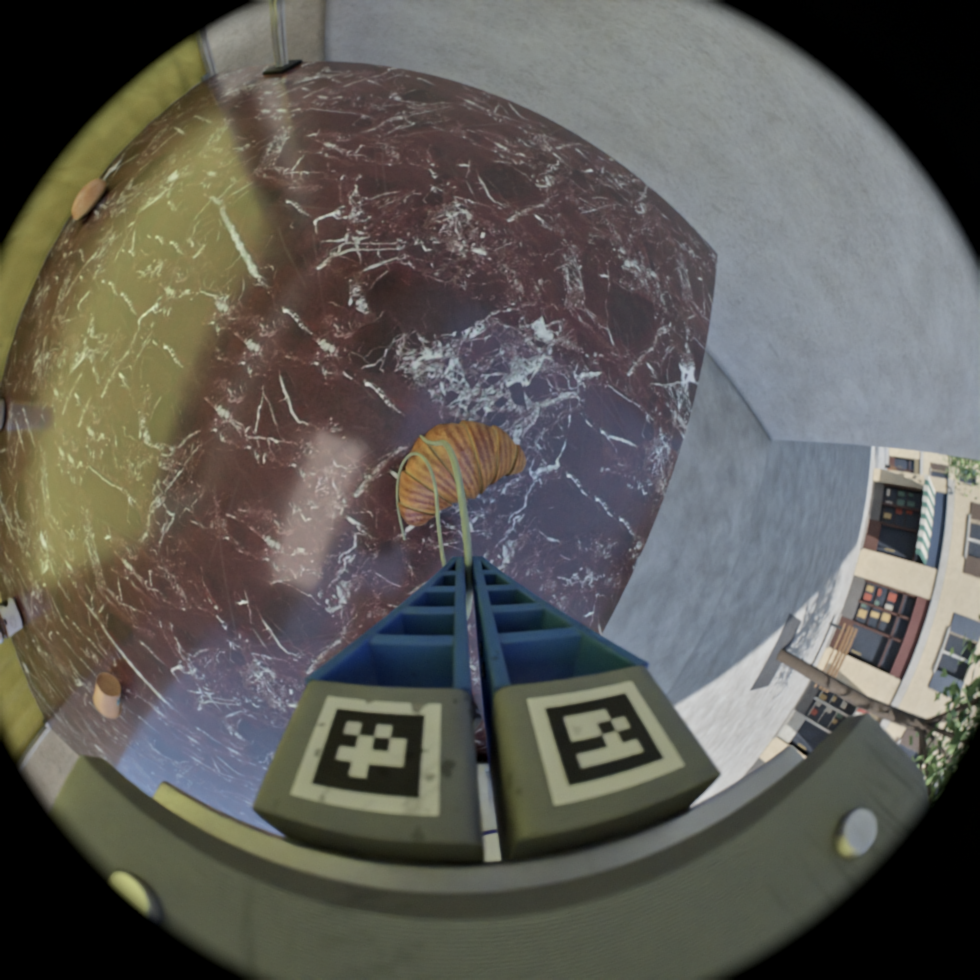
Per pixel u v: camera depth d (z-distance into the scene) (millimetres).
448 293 288
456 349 300
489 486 331
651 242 353
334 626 301
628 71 232
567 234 314
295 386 259
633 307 355
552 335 328
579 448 356
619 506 385
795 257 533
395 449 298
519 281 307
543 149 281
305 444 271
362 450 288
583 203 313
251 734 278
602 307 341
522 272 306
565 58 251
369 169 230
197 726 248
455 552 330
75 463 160
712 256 399
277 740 291
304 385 262
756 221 528
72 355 129
